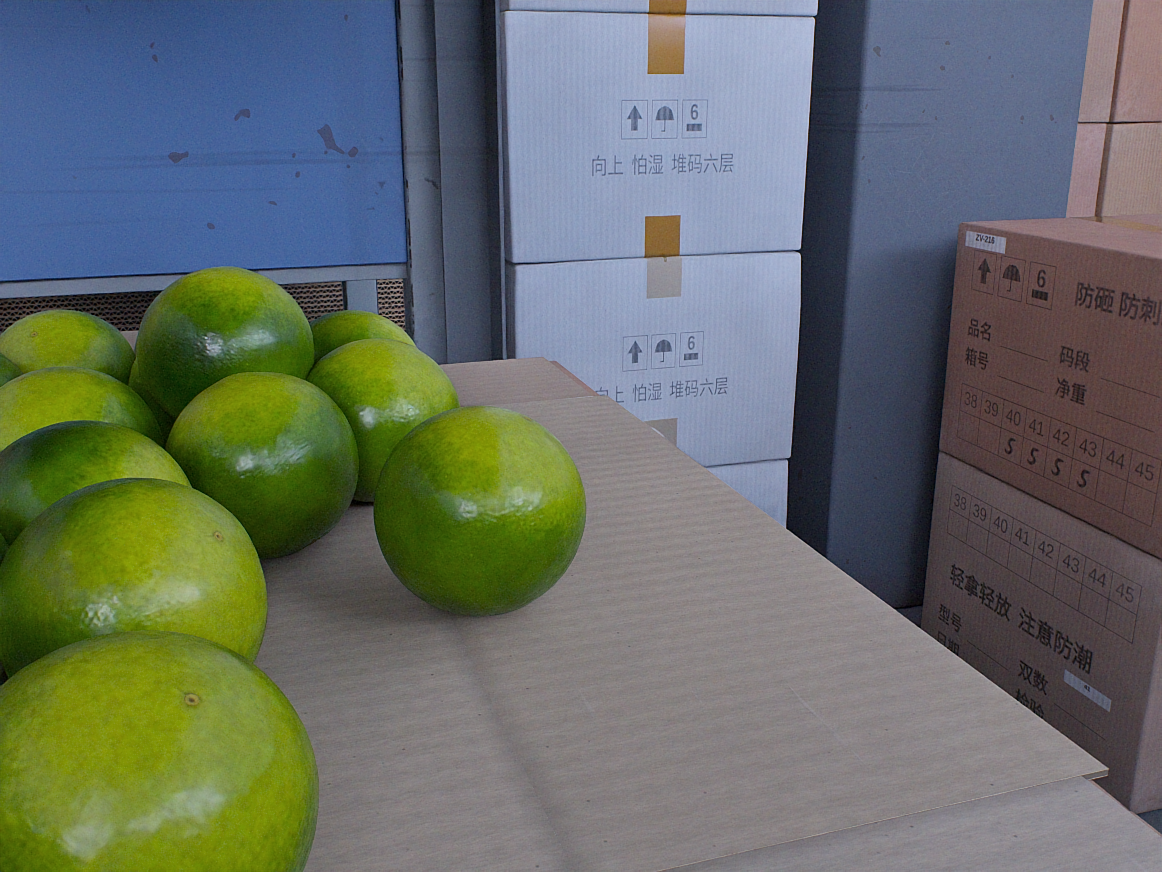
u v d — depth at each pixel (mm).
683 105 1363
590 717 253
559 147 1331
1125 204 2187
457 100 728
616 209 1375
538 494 278
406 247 771
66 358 413
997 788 228
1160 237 1300
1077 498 1275
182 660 168
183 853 152
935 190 1505
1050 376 1298
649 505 382
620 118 1344
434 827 216
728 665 276
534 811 221
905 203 1496
